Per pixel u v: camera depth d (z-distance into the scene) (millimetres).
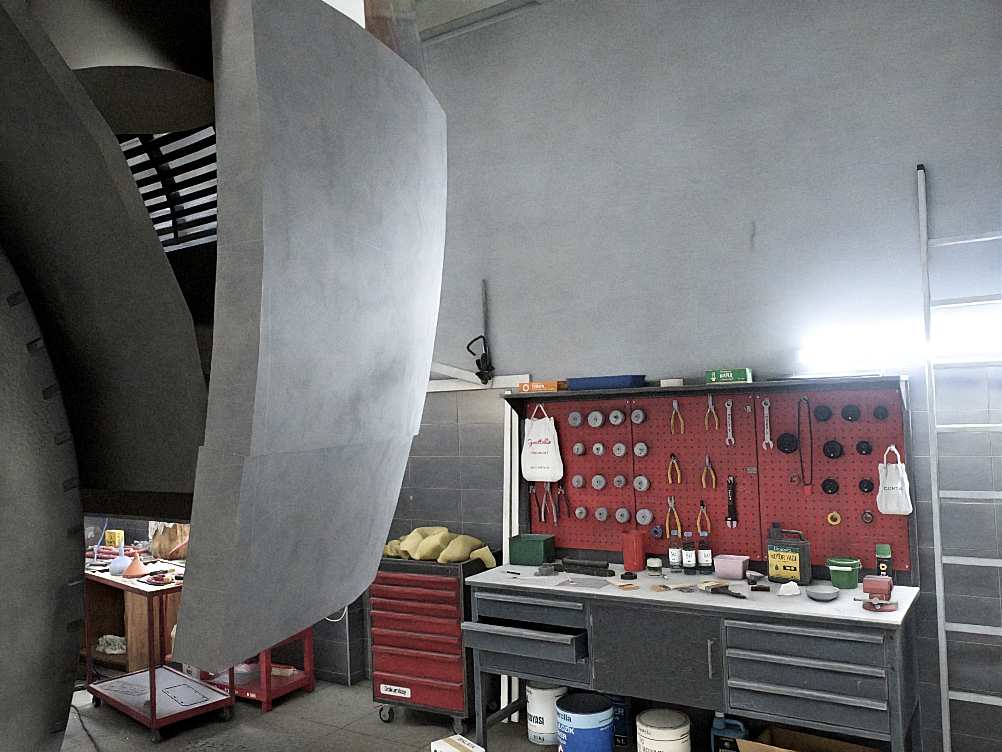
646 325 4514
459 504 5183
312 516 517
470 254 5159
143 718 4681
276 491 474
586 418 4676
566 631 4305
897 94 3837
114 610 6604
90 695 5509
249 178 438
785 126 4113
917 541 3767
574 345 4756
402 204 580
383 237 556
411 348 617
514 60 4987
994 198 3624
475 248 5138
